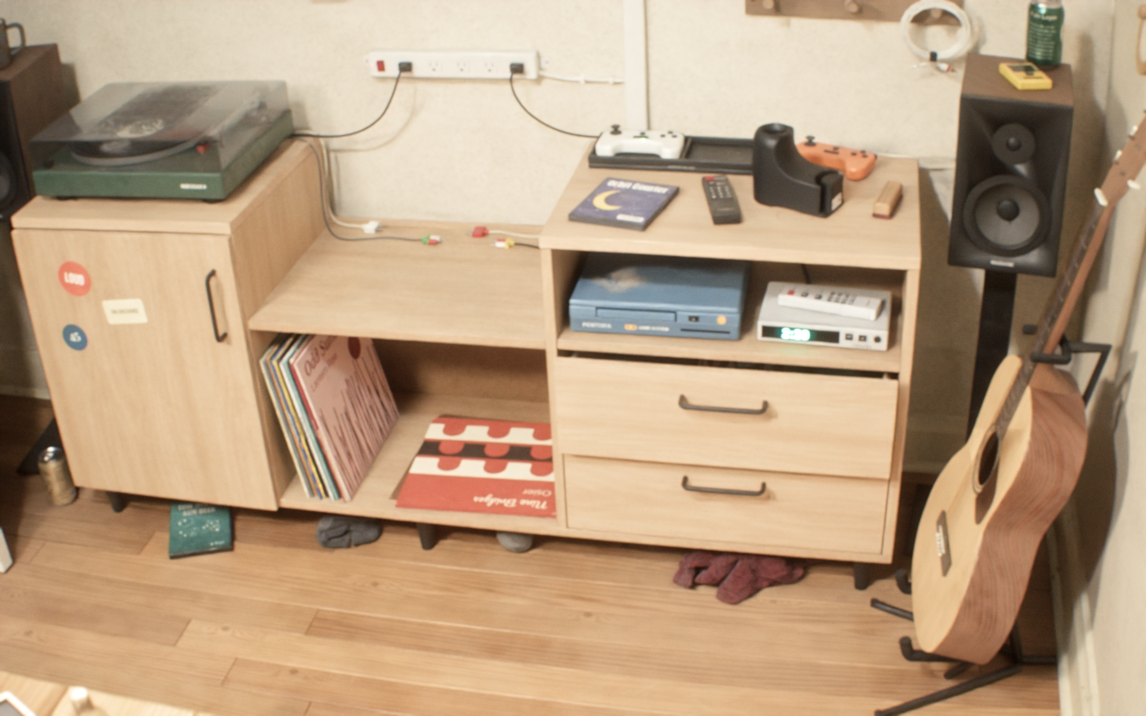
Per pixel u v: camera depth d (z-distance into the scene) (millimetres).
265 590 2657
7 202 2657
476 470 2759
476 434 2872
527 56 2619
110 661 2479
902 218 2298
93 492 2966
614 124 2574
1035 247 2242
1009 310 2417
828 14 2471
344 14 2687
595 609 2574
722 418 2361
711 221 2313
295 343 2627
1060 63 2261
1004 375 2182
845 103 2566
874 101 2551
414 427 2927
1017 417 2060
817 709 2311
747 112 2619
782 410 2328
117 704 1335
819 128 2603
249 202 2484
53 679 2433
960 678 2349
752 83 2587
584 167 2541
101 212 2492
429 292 2576
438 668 2450
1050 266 2252
